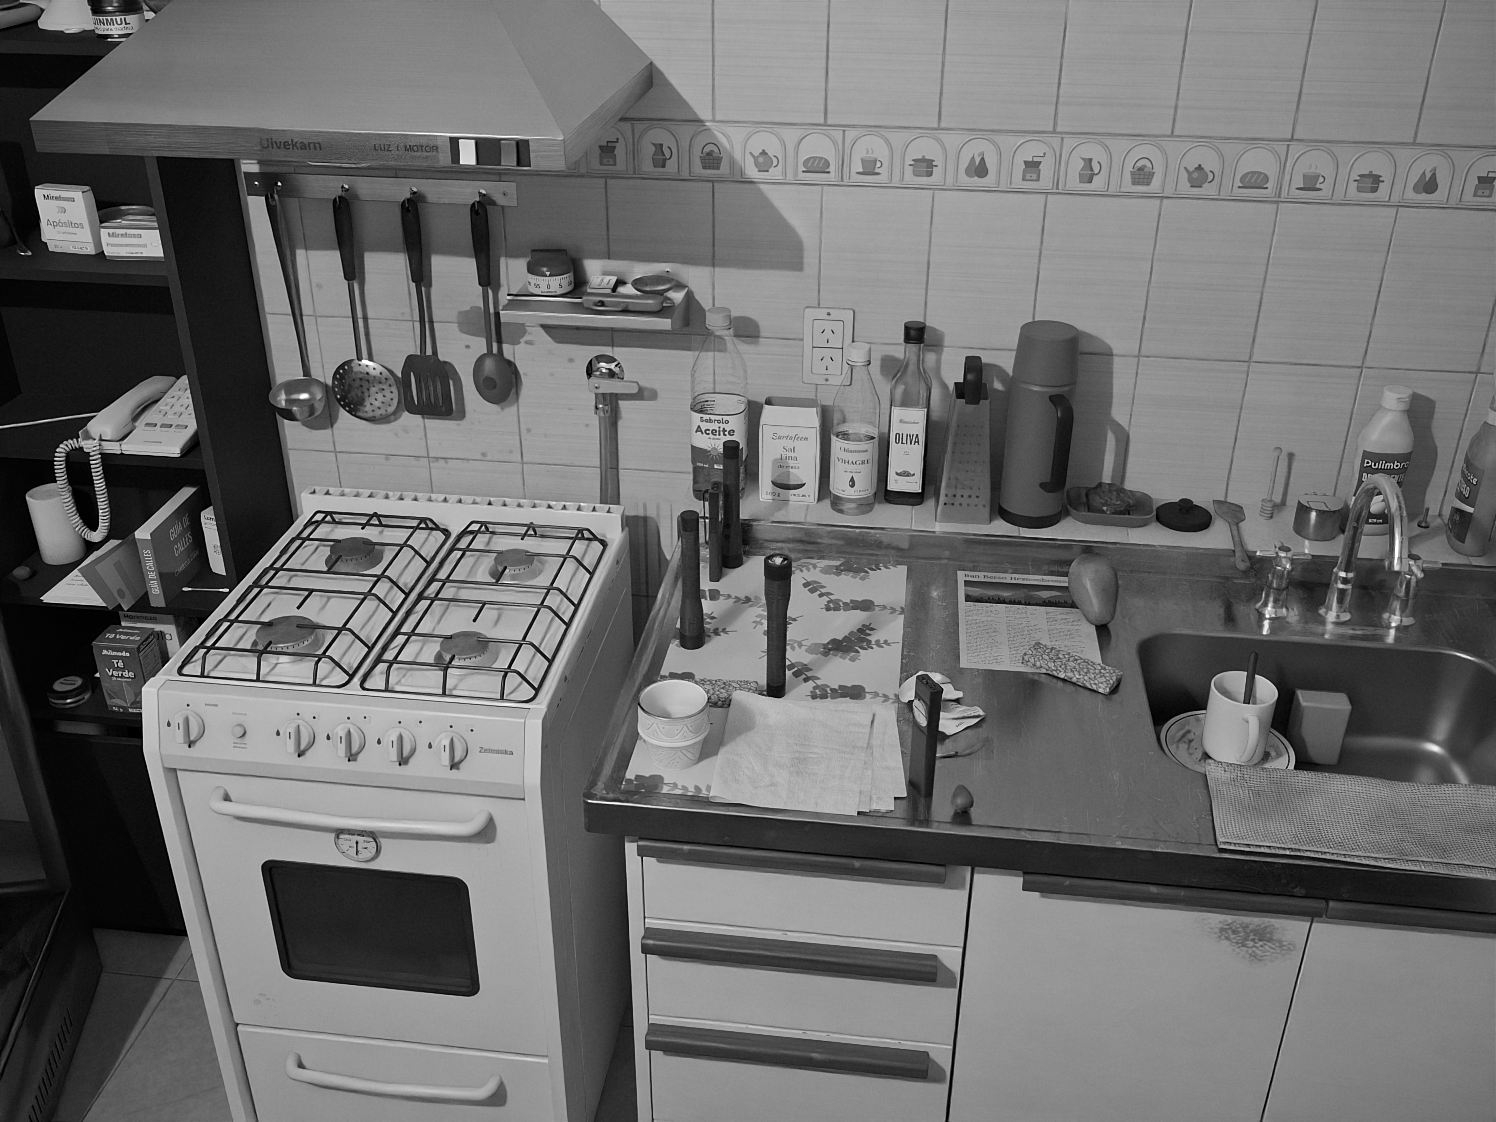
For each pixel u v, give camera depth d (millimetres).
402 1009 1972
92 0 1793
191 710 1768
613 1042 2323
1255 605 1922
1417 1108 1641
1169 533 2022
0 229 2025
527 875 1825
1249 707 1738
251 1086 2093
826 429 2138
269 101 1542
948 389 2083
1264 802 1542
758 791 1553
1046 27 1834
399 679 1801
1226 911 1542
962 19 1842
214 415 2049
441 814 1795
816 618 1886
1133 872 1491
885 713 1687
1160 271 1963
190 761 1784
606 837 2145
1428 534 2023
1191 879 1486
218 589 2232
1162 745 1809
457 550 2041
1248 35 1808
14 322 2223
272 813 1777
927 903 1590
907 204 1964
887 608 1910
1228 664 1878
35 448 2091
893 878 1541
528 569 2028
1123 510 2034
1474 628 1876
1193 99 1852
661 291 1995
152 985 2467
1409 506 2077
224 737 1769
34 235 2096
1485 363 1965
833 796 1546
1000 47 1852
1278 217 1909
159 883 2475
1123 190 1916
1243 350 2000
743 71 1908
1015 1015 1653
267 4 1610
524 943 1883
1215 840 1493
